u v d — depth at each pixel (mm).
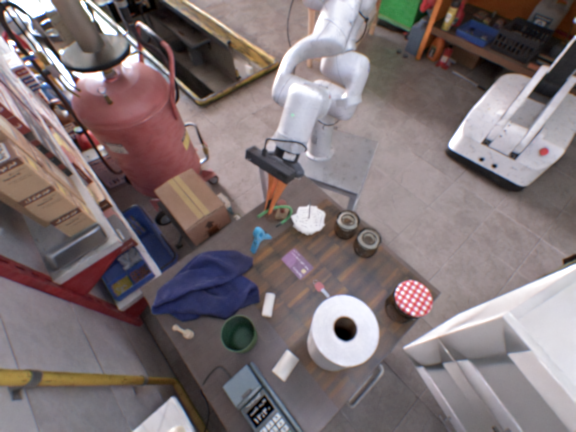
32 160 760
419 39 2470
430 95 2318
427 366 1217
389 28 2847
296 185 985
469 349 889
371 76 2452
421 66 2519
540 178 1881
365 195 1822
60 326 783
